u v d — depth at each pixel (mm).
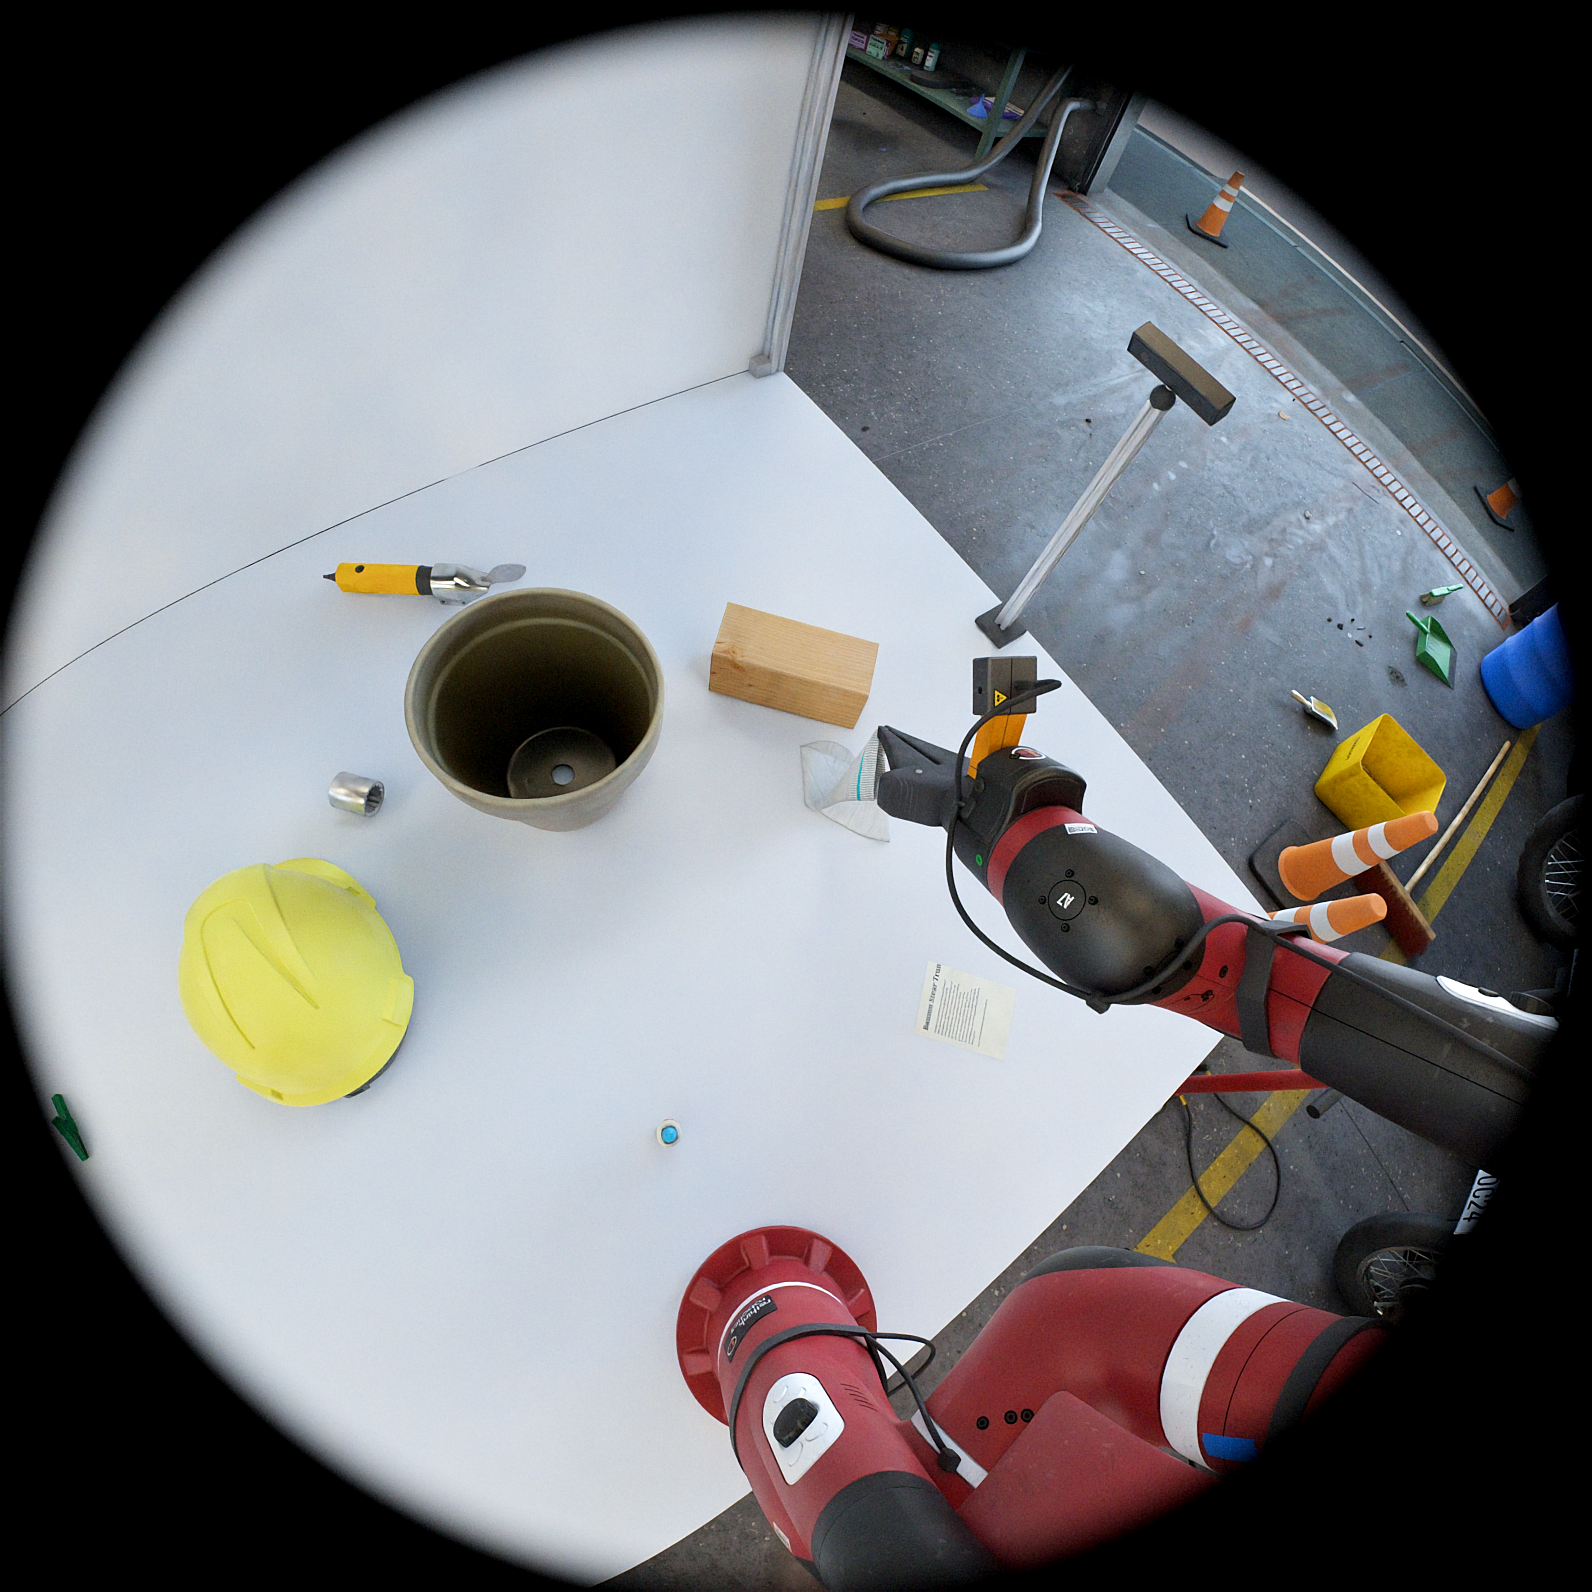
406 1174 676
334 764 819
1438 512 2884
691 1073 760
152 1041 671
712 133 781
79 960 682
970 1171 767
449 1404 602
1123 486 2442
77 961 681
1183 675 2145
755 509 1071
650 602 977
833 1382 447
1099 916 385
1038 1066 824
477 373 891
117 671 811
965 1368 425
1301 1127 1661
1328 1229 1570
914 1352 688
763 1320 555
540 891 806
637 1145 725
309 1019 589
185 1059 672
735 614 887
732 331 1096
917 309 2652
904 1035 813
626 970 789
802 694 893
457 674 716
